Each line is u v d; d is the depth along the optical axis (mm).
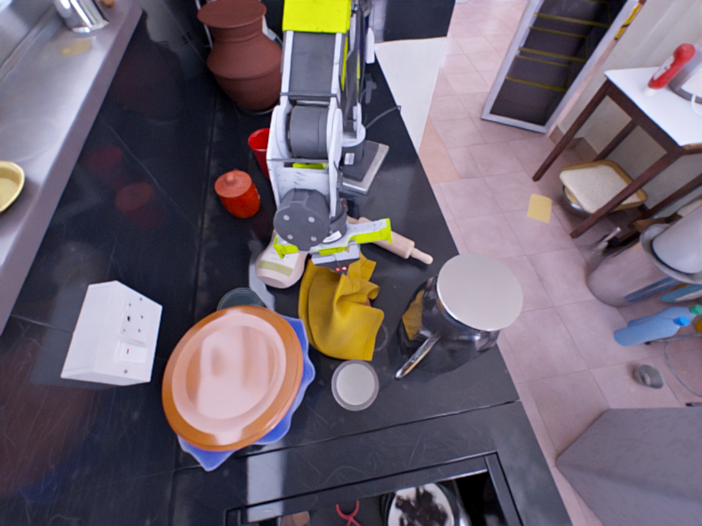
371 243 648
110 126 416
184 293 550
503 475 440
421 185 735
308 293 582
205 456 356
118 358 324
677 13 1295
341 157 742
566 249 1555
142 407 394
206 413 359
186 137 664
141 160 478
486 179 1814
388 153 795
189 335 406
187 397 368
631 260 1202
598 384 1220
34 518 247
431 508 593
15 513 234
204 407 362
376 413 480
